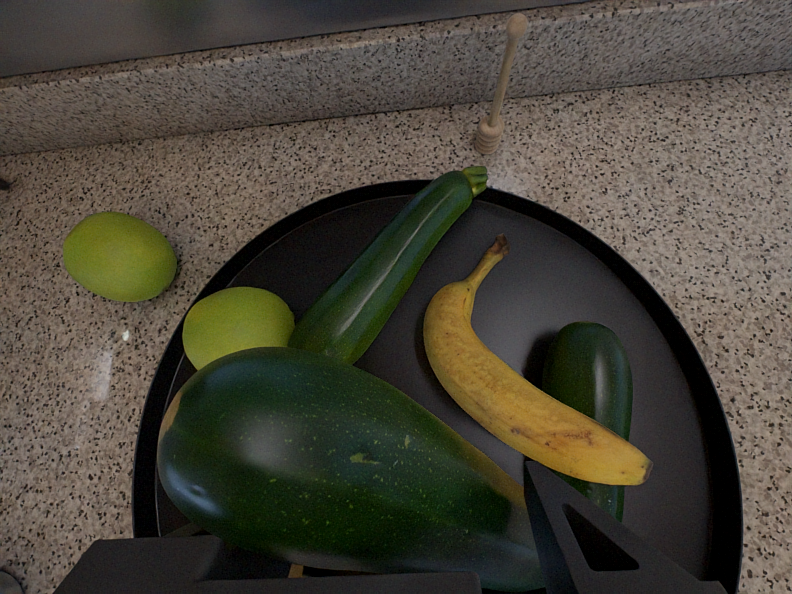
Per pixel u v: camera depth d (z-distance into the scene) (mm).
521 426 180
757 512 218
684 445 228
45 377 281
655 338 247
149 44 254
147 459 248
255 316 215
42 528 252
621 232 271
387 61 265
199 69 263
